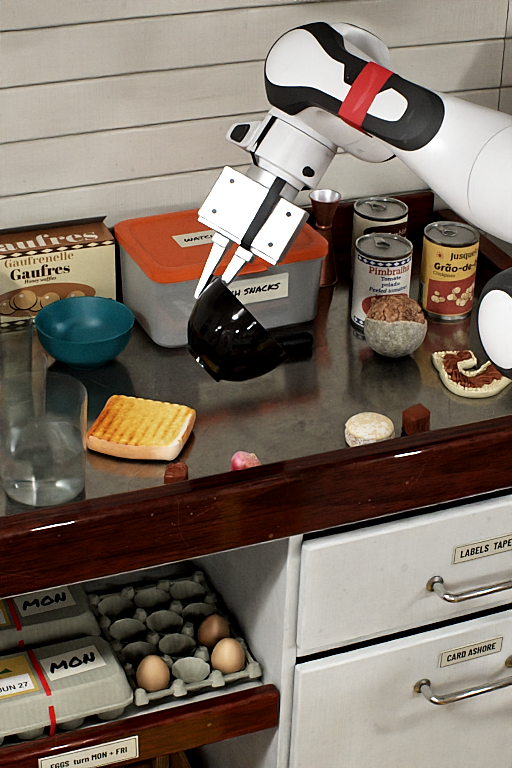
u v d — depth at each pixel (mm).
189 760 2232
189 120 1987
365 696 1805
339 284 2060
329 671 1759
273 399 1791
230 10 1928
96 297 1889
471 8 2056
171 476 1594
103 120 1935
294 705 1780
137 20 1885
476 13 2063
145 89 1935
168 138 1983
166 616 1907
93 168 1963
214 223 1645
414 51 2057
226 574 1896
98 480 1633
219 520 1573
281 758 1833
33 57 1856
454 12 2050
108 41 1883
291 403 1784
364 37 1599
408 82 1389
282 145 1609
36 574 1517
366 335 1866
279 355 1629
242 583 1841
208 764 2135
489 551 1760
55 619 1818
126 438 1667
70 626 1822
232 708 1755
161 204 2027
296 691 1764
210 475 1578
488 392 1804
